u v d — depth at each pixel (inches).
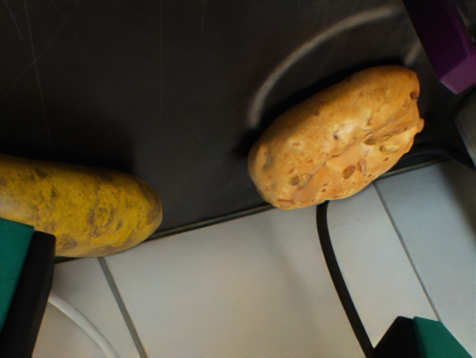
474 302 18.09
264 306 15.65
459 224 18.67
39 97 8.95
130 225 11.01
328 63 11.25
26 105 9.00
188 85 10.07
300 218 16.73
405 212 18.08
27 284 2.29
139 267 14.76
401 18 10.99
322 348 15.92
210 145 12.14
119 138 10.65
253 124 12.09
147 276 14.77
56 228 9.76
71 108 9.43
